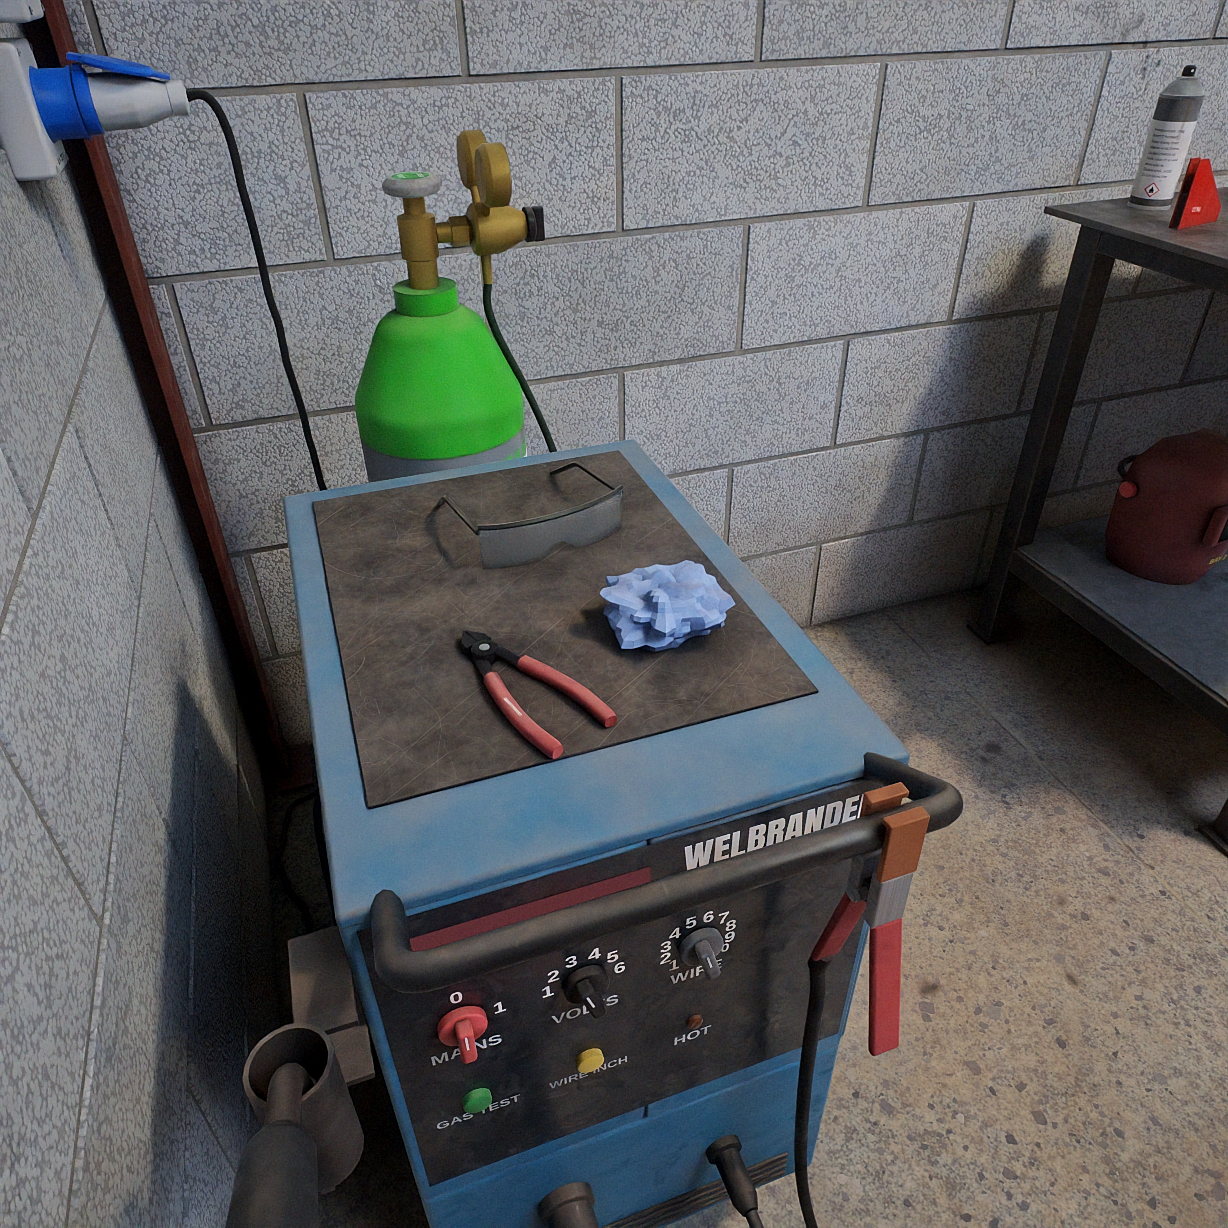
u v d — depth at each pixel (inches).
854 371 69.48
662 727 26.37
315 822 44.86
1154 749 69.79
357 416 43.26
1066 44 61.01
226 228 50.26
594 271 58.49
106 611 34.70
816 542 77.83
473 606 31.42
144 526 44.96
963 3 57.24
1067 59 61.62
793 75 56.10
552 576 32.89
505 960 18.56
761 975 29.36
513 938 18.66
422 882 22.18
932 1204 44.60
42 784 24.65
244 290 52.23
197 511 57.41
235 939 45.23
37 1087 20.50
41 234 37.21
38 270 35.53
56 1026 22.21
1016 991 53.69
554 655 29.16
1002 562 77.13
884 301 67.06
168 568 48.63
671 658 28.96
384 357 41.14
